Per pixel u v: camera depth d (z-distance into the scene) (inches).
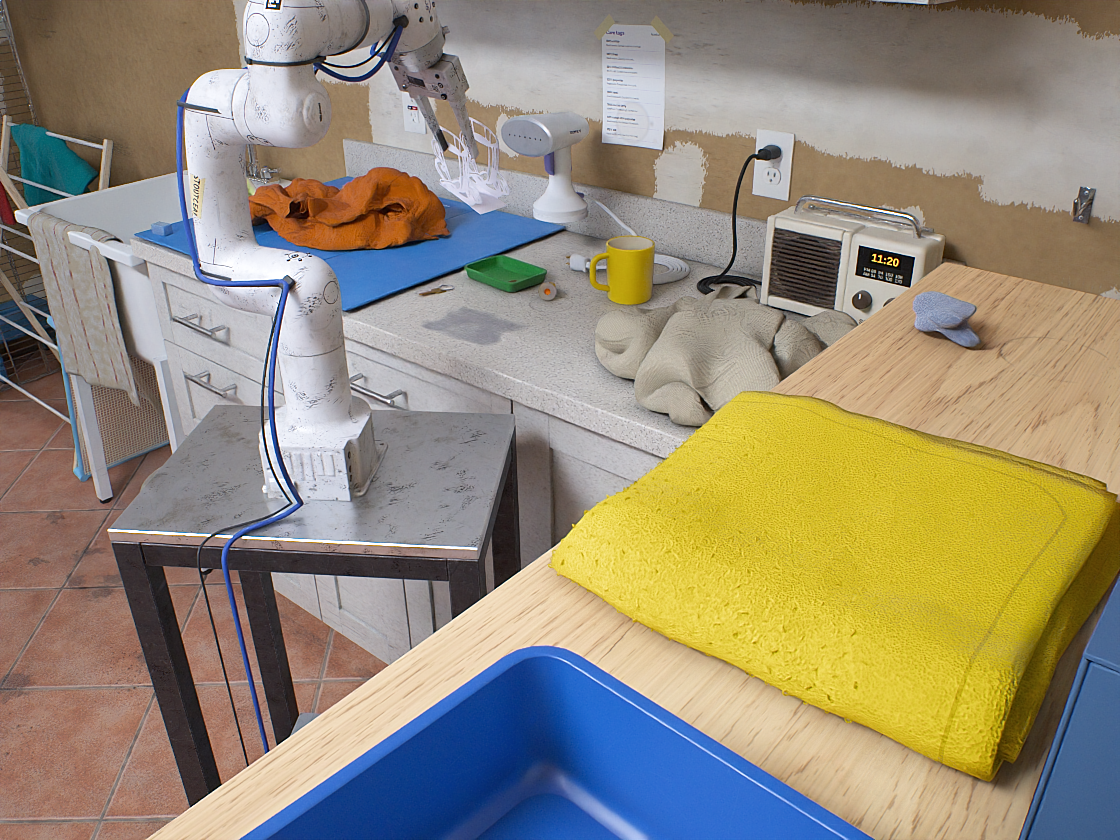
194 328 74.70
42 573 96.10
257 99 39.26
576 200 70.36
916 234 55.86
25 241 140.35
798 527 16.43
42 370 139.02
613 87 70.56
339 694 81.16
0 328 130.95
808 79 60.86
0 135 133.18
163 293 79.69
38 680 82.54
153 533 43.46
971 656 12.99
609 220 74.57
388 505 45.26
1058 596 14.43
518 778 12.45
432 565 42.94
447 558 42.65
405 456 49.24
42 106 132.25
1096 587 15.71
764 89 63.05
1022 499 16.89
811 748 13.10
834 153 61.63
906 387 22.77
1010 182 55.33
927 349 24.68
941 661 12.98
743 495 17.23
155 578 45.44
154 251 75.88
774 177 64.74
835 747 13.10
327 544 42.83
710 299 55.47
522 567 61.71
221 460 49.06
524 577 16.54
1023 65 52.51
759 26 61.60
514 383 54.07
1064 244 54.67
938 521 16.48
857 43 57.99
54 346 114.70
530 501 58.67
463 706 11.37
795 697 13.95
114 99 118.36
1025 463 17.88
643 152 71.07
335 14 39.90
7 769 73.72
